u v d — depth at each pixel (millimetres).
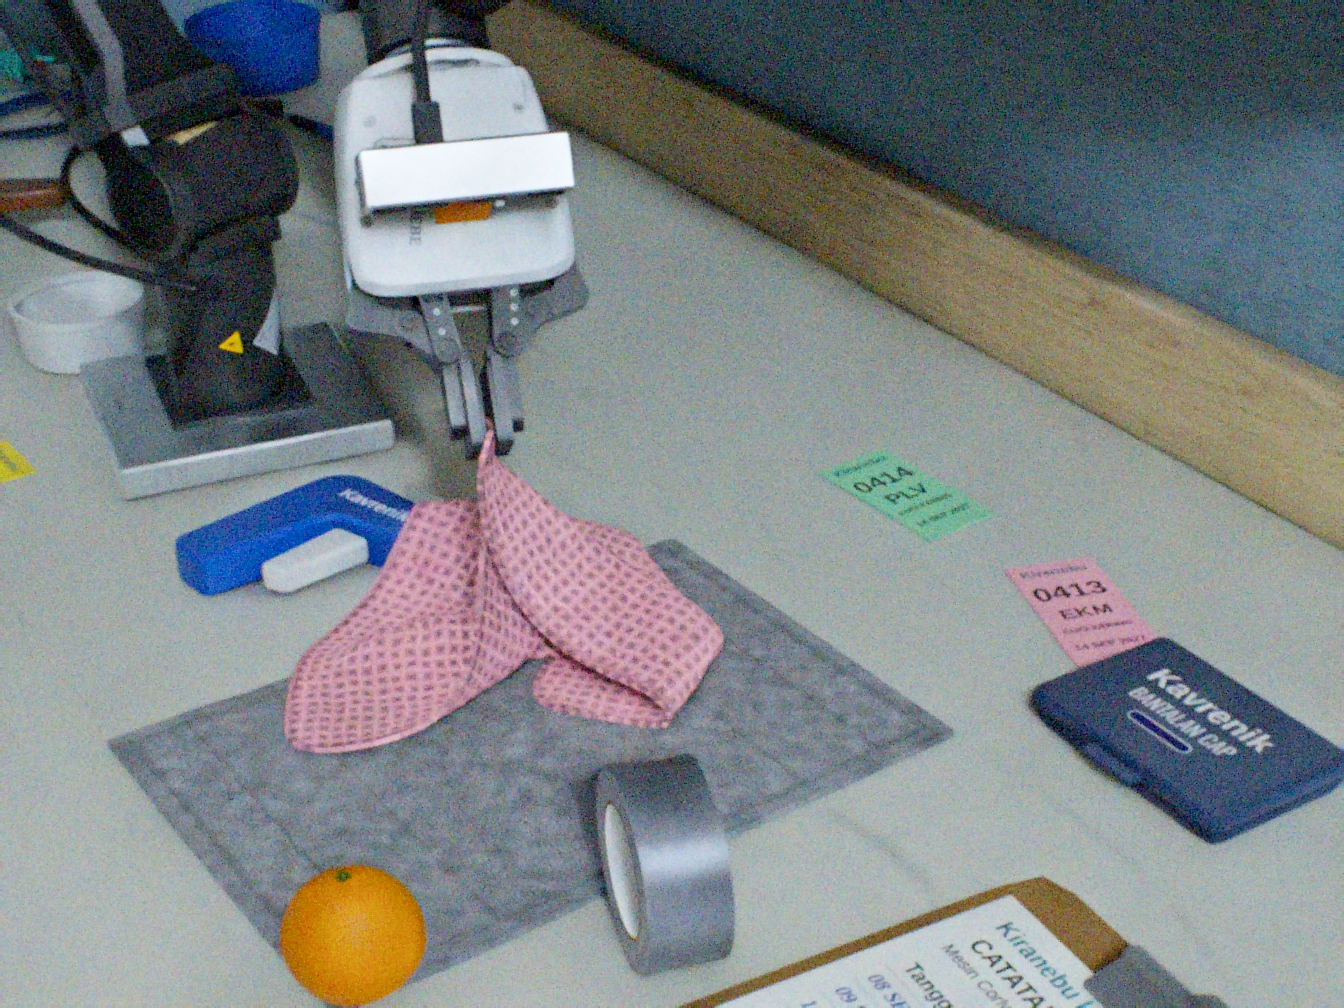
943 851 863
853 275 1367
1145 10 1102
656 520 1105
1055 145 1191
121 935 829
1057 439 1175
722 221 1467
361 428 1166
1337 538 1062
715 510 1113
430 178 900
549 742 928
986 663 982
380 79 954
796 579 1051
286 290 1378
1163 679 935
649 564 1029
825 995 785
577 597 970
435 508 1040
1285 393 1066
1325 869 849
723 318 1325
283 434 1158
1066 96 1172
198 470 1141
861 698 952
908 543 1079
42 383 1264
